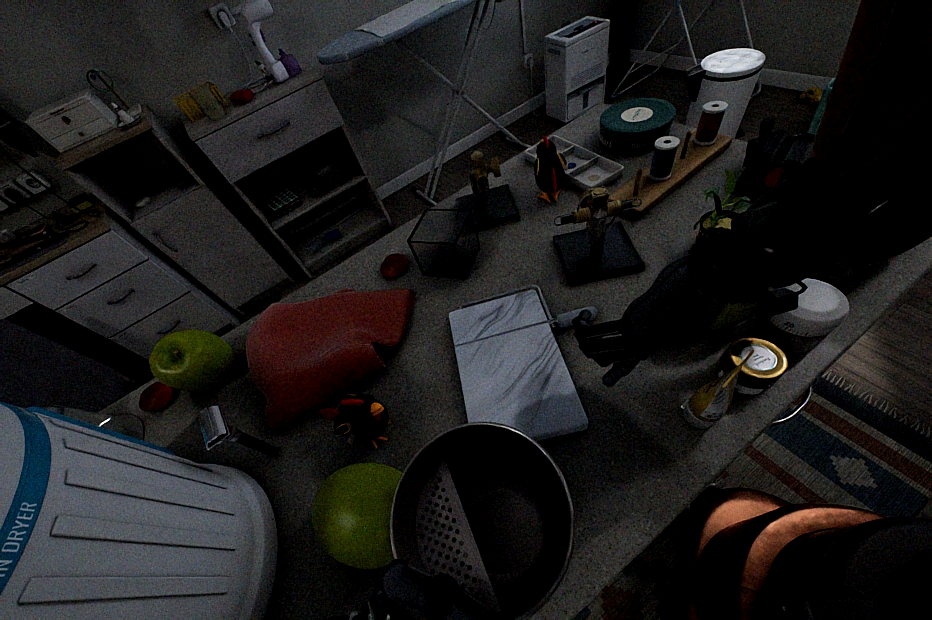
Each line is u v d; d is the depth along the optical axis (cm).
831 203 23.9
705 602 69.4
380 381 48.1
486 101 248.7
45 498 21.9
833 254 24.8
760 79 225.0
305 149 202.3
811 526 60.6
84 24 135.8
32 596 19.8
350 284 61.3
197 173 160.2
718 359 39.6
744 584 58.3
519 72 249.6
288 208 188.9
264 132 156.6
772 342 38.1
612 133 63.4
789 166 47.4
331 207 218.9
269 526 38.0
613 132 63.1
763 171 49.0
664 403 38.2
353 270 63.4
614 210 45.9
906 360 116.5
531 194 64.7
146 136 162.3
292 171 205.3
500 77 243.9
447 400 44.2
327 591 35.0
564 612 30.1
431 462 29.6
